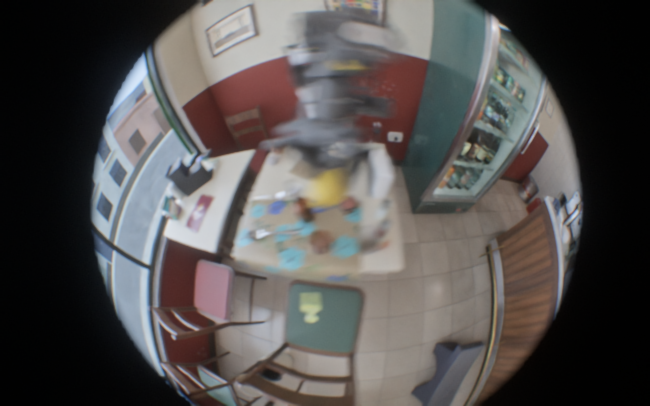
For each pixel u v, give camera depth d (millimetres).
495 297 629
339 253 463
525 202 1206
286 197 587
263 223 532
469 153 756
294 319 576
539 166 822
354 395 193
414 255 1136
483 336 564
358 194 574
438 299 912
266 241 493
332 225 515
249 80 820
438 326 785
